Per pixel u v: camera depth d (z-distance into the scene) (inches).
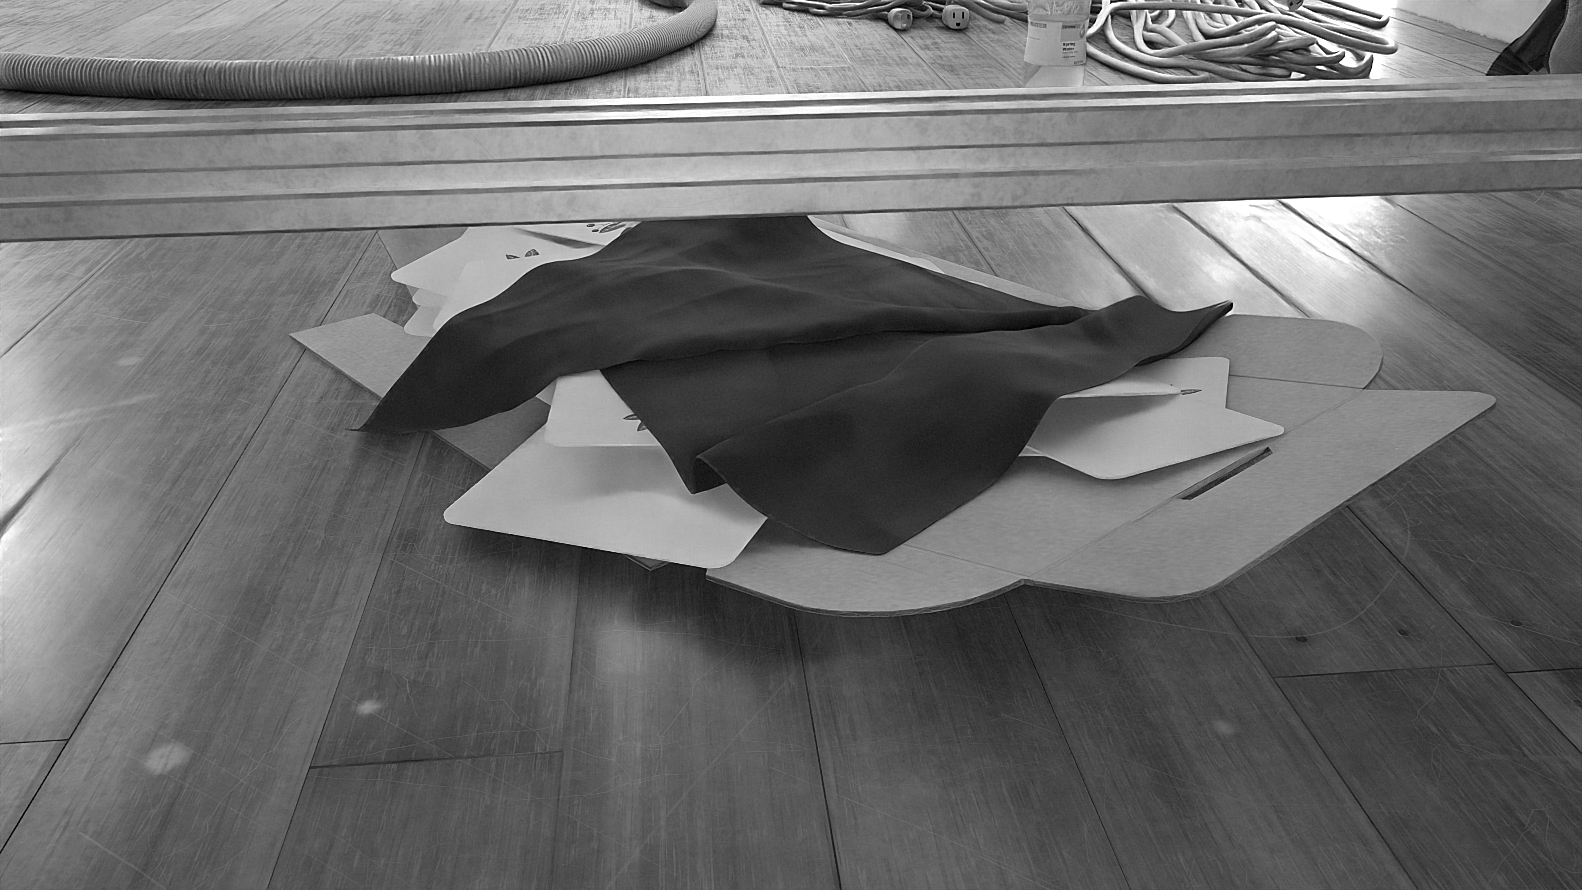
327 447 27.67
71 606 22.39
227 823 17.73
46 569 23.44
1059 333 30.41
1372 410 24.90
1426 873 16.83
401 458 27.21
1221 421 25.37
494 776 18.55
